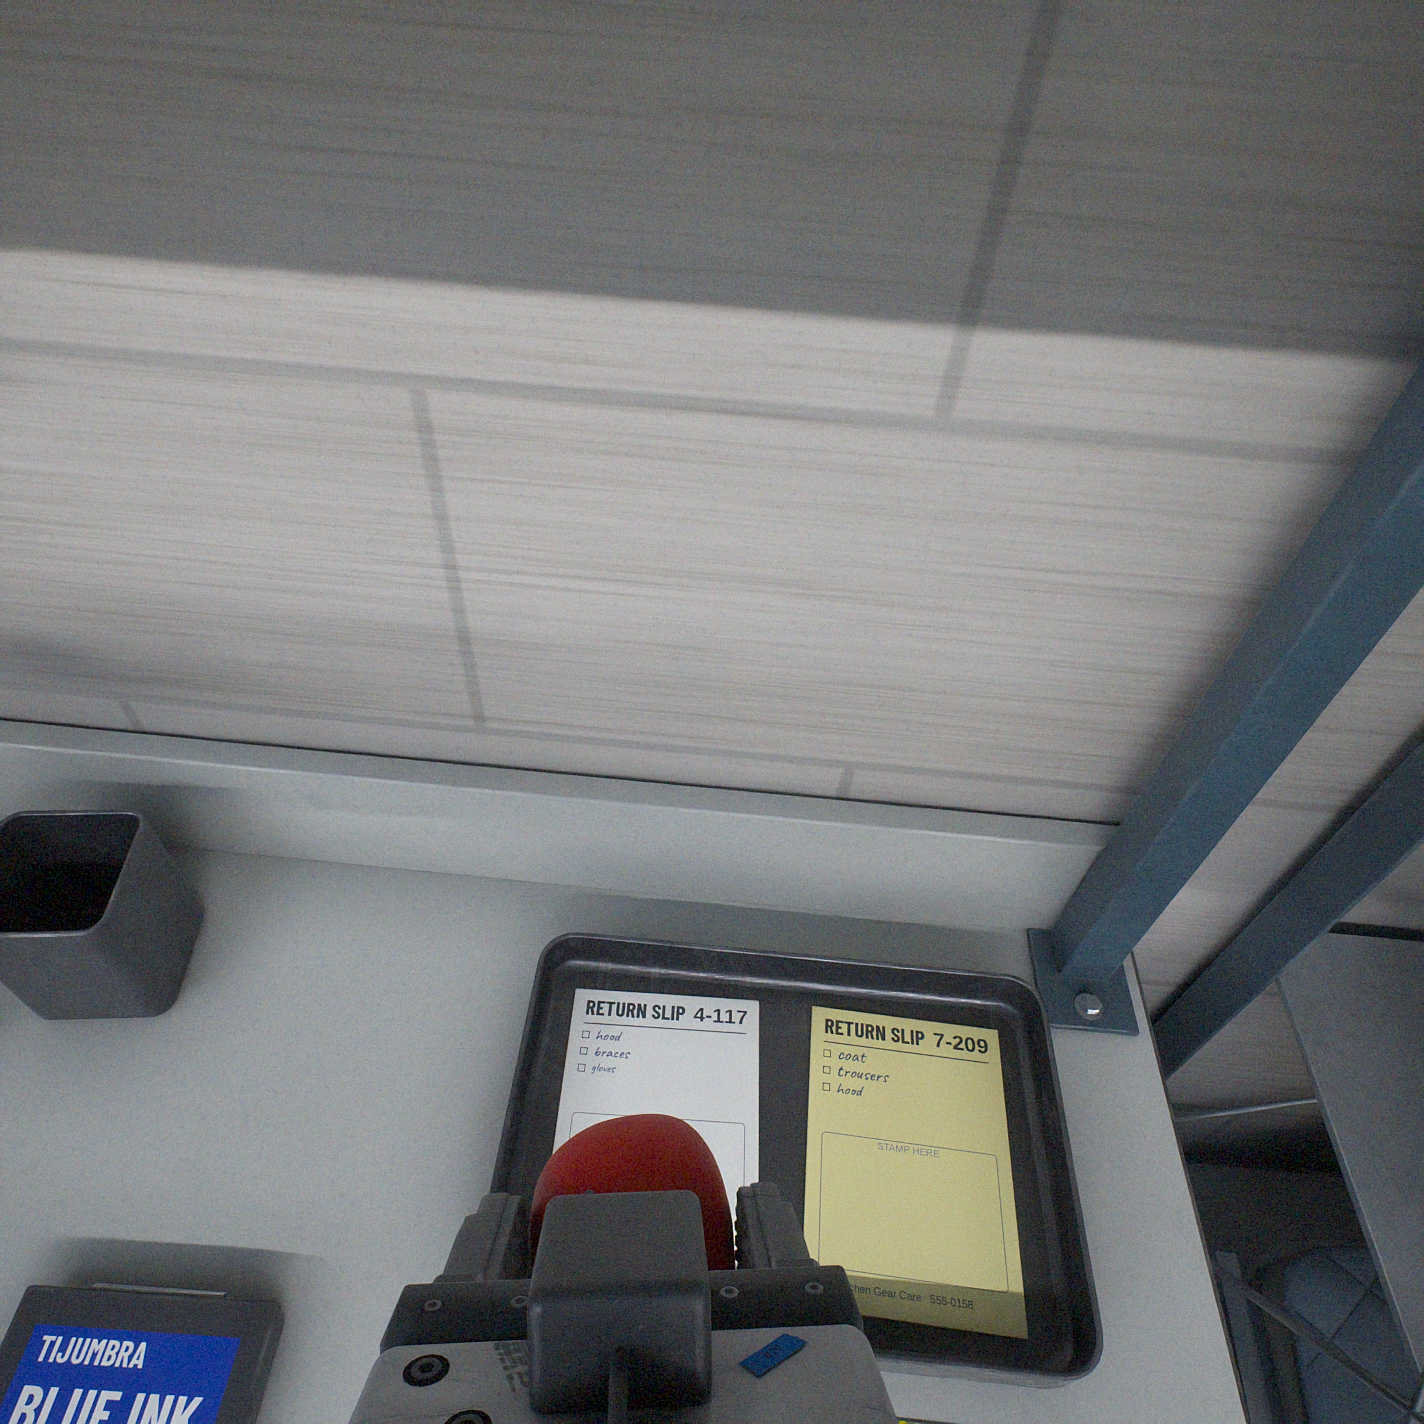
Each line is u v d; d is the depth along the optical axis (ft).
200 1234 1.483
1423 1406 1.355
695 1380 0.530
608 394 1.193
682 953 1.758
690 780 1.757
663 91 0.946
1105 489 1.235
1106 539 1.292
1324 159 0.943
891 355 1.126
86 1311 1.357
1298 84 0.899
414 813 1.786
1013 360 1.118
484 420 1.235
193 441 1.297
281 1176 1.544
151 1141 1.571
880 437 1.206
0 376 1.248
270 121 0.995
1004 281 1.053
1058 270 1.040
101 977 1.576
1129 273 1.036
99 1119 1.590
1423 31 0.863
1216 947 2.035
